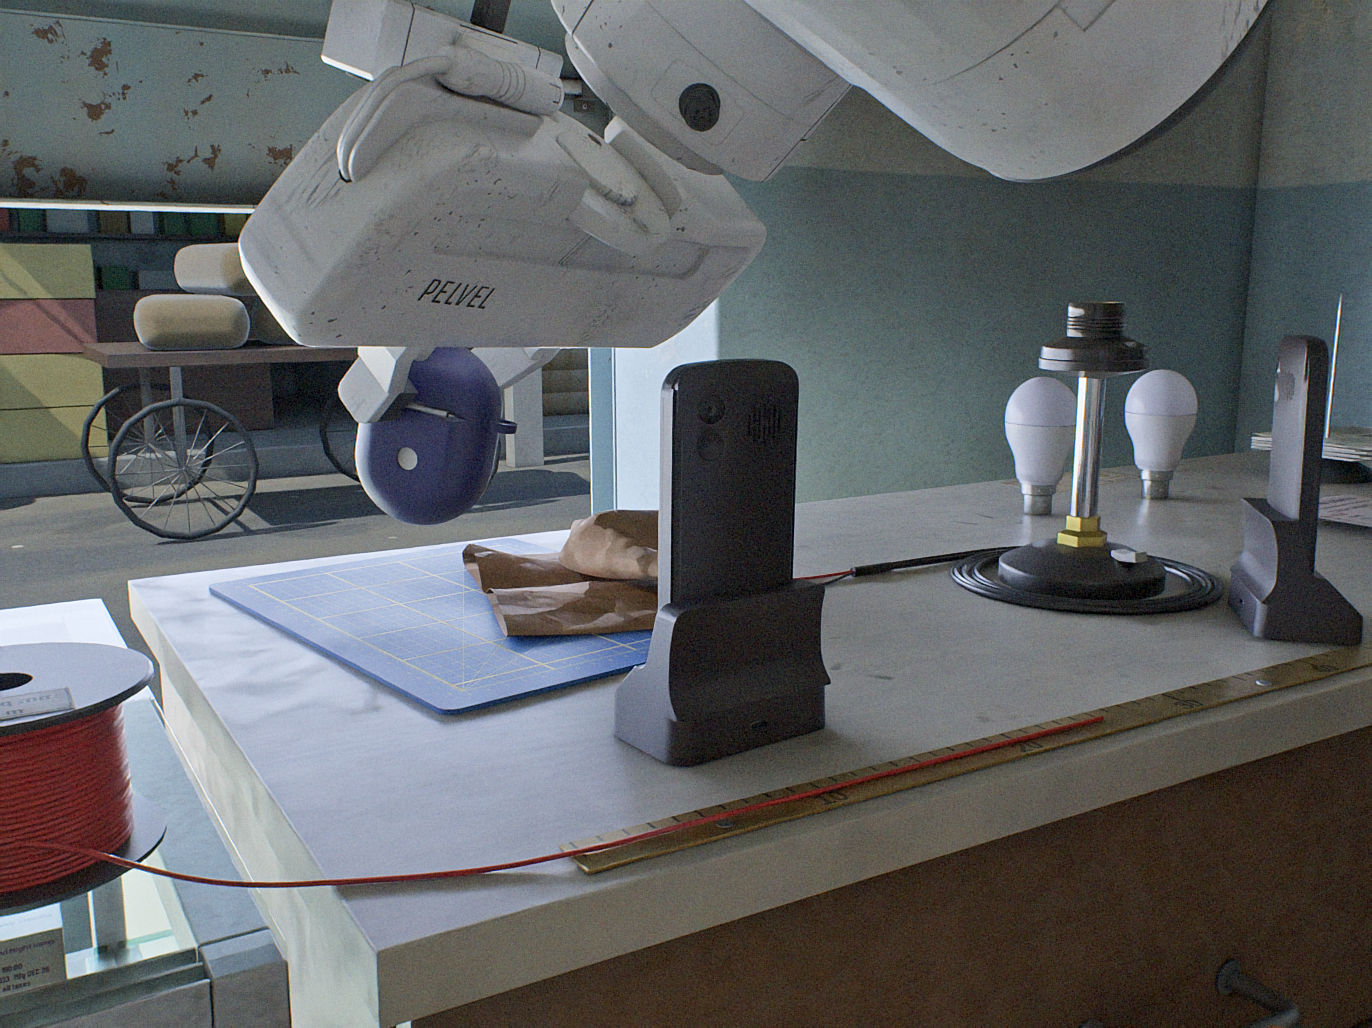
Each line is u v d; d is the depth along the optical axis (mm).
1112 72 260
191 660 633
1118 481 1166
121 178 1216
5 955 640
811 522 979
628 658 625
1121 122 271
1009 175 302
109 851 414
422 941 367
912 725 539
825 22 254
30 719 378
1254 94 1643
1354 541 905
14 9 1150
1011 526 961
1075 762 503
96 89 1193
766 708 513
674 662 490
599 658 625
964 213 1427
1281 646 652
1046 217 1492
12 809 386
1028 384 984
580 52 364
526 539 919
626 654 631
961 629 684
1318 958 647
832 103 367
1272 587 658
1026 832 517
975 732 531
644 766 495
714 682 503
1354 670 613
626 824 443
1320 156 1598
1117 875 552
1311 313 1628
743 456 500
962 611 720
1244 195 1666
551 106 348
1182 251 1623
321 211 329
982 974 518
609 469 1579
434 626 682
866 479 1418
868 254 1367
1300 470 653
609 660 621
